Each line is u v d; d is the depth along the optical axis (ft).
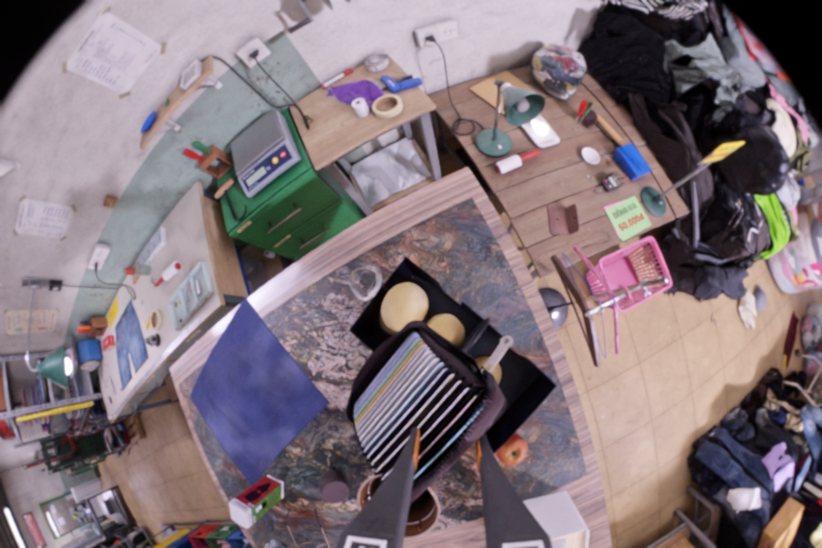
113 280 3.286
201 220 2.854
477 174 4.429
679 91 1.184
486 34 2.067
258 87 2.022
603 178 2.727
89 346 3.636
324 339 2.103
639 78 1.715
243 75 1.746
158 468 7.669
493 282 1.796
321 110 2.435
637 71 1.643
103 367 4.031
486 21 1.818
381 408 0.633
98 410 5.331
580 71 2.064
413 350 0.643
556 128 2.791
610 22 1.227
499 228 1.755
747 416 2.828
